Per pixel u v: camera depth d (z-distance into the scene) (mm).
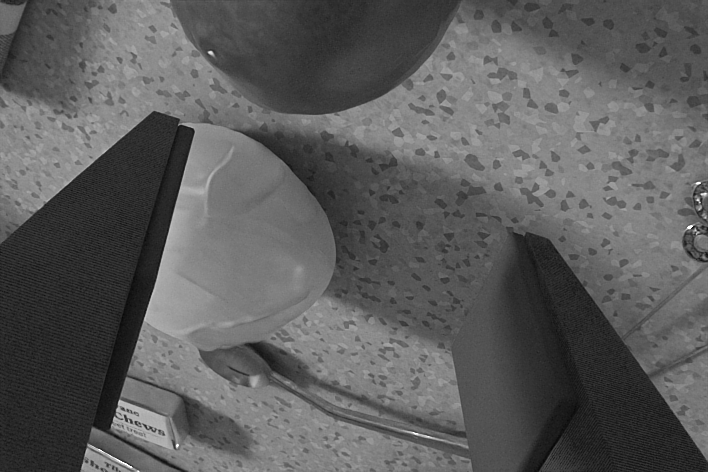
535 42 278
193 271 309
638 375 101
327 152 335
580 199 307
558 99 287
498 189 317
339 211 351
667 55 264
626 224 307
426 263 351
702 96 268
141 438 482
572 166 301
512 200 318
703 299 314
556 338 104
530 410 100
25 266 79
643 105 277
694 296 315
